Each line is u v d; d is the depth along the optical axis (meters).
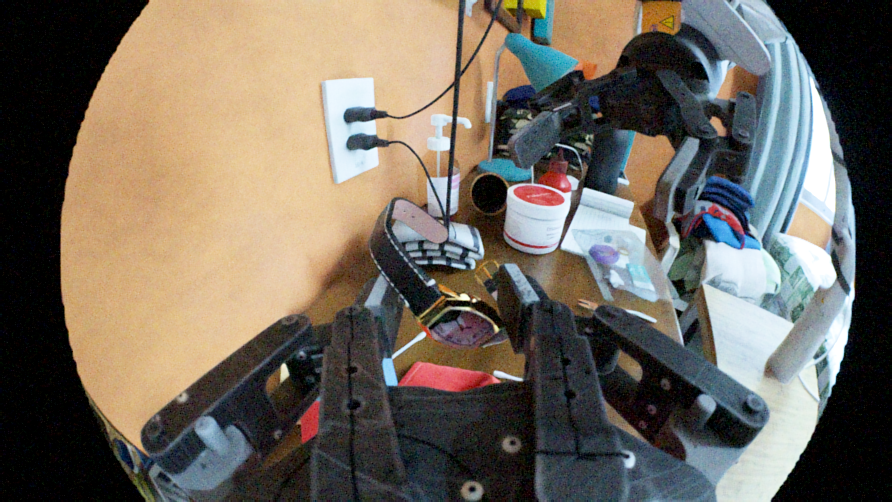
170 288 0.151
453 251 0.326
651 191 1.292
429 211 0.432
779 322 0.395
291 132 0.231
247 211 0.211
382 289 0.095
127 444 0.310
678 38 0.105
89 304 0.073
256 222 0.223
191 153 0.146
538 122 0.150
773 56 0.482
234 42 0.140
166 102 0.110
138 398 0.112
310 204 0.283
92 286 0.077
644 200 1.334
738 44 0.088
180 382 0.159
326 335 0.074
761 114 0.740
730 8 0.071
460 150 0.642
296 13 0.177
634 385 0.069
